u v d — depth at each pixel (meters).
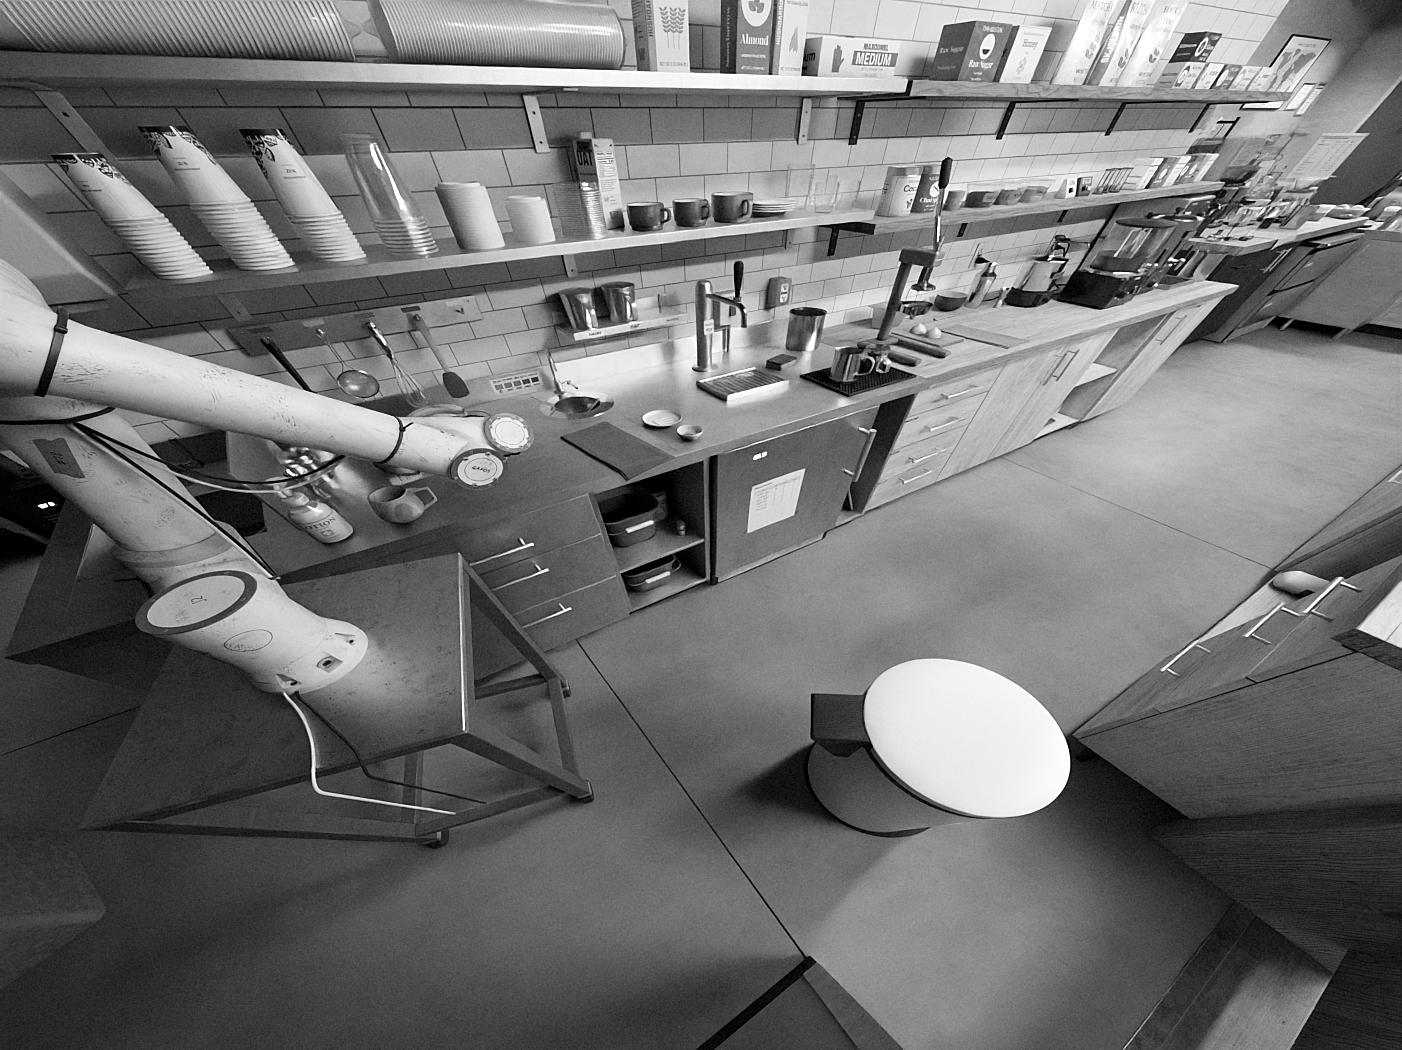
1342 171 5.657
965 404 1.860
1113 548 2.101
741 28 0.948
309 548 0.941
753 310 1.687
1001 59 1.291
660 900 1.164
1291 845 0.967
